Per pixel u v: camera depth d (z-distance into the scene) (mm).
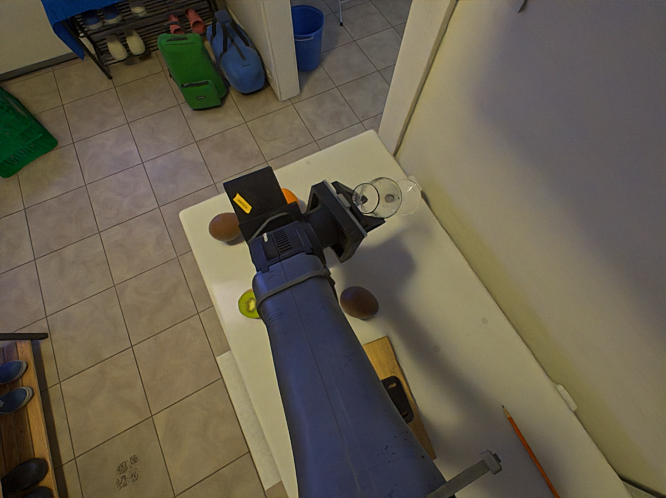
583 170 376
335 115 1752
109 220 1490
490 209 564
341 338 152
